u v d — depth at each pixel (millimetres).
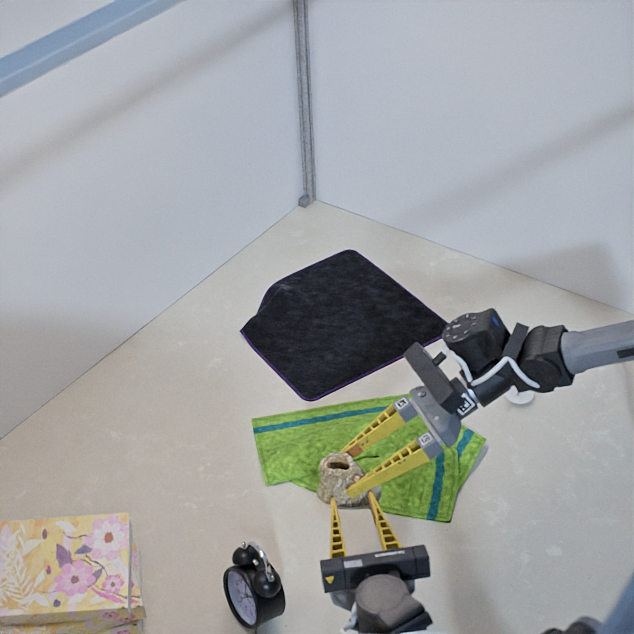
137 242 1885
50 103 1606
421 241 2164
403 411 1473
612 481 1655
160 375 1880
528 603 1489
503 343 1401
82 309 1827
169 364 1901
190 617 1490
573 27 1725
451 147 2003
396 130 2060
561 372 1375
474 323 1401
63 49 999
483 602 1493
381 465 1421
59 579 1422
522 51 1804
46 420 1803
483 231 2068
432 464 1652
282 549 1576
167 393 1843
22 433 1781
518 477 1668
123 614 1416
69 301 1793
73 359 1853
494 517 1608
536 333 1406
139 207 1857
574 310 1978
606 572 1524
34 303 1726
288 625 1475
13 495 1676
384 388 1834
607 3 1669
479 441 1708
